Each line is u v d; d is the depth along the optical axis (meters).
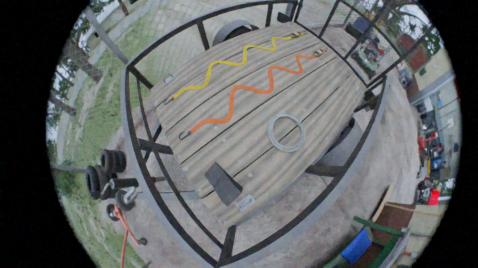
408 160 1.022
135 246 0.510
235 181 0.525
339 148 0.569
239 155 0.569
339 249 0.701
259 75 0.690
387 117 1.190
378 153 1.023
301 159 0.578
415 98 1.192
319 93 0.686
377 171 0.962
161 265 0.505
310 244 0.753
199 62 0.703
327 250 0.714
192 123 0.595
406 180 0.912
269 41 0.788
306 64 0.745
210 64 0.696
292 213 0.850
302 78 0.707
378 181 0.927
